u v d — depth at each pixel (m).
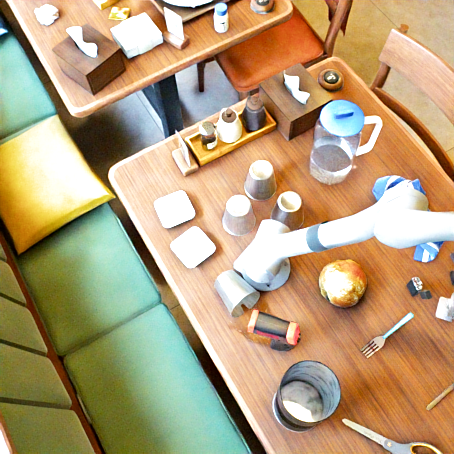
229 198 1.262
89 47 1.345
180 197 1.256
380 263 1.181
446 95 1.364
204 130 1.245
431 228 0.736
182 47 1.455
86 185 1.516
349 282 1.101
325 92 1.281
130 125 2.253
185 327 1.879
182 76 2.354
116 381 1.369
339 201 1.249
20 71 1.818
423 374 1.076
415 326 1.118
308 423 0.879
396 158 1.293
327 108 1.122
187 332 1.872
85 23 1.519
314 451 1.023
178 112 1.968
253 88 1.776
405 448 1.005
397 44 1.409
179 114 1.981
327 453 1.020
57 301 1.464
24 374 1.136
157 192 1.276
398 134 1.322
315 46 1.812
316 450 1.024
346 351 1.102
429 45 2.385
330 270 1.122
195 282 1.177
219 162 1.305
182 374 1.368
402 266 1.176
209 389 1.355
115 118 2.271
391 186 1.252
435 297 1.143
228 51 1.811
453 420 1.036
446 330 1.112
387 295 1.149
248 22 1.497
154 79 1.434
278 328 0.972
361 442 1.026
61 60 1.380
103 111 2.289
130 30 1.449
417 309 1.134
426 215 0.741
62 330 1.432
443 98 1.377
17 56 1.848
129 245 1.534
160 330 1.421
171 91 1.851
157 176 1.295
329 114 1.113
